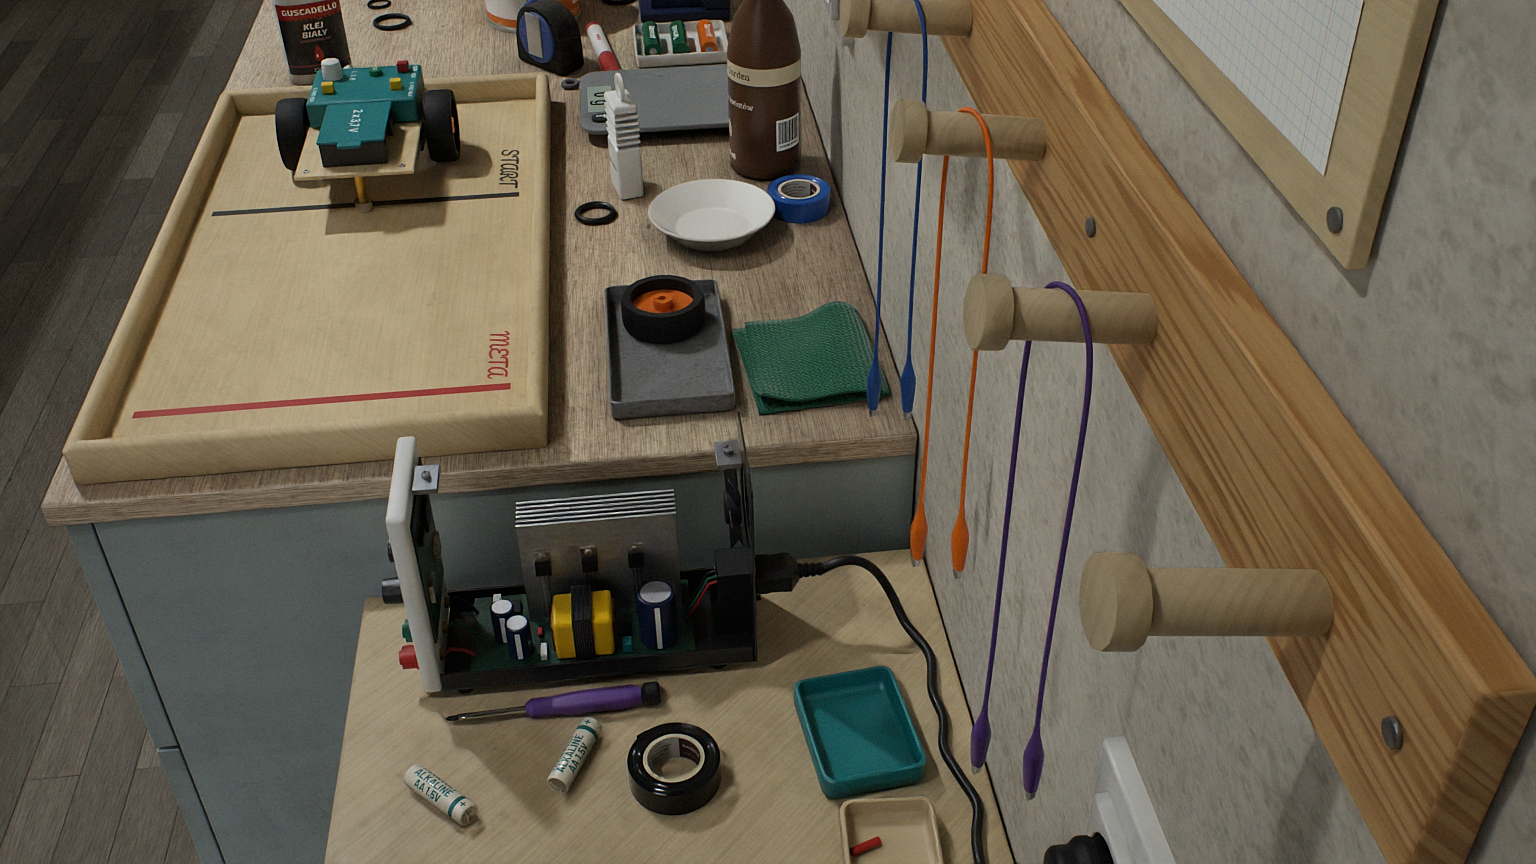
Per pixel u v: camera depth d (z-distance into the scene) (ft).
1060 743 2.361
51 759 6.358
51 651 6.882
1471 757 1.070
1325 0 1.230
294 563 3.362
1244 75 1.401
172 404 3.412
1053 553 2.312
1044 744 2.463
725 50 5.118
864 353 3.547
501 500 3.325
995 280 1.571
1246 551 1.410
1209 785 1.718
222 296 3.795
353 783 2.878
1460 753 1.066
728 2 5.323
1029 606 2.489
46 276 9.640
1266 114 1.360
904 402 2.726
